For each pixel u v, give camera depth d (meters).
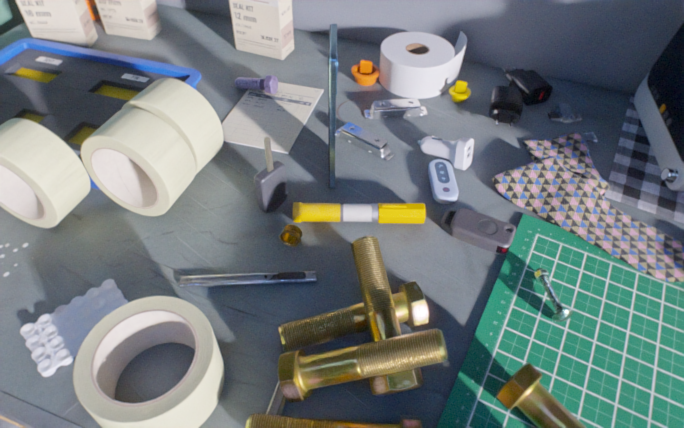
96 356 0.373
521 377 0.374
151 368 0.419
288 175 0.588
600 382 0.412
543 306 0.463
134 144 0.468
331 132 0.507
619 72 0.706
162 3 0.903
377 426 0.360
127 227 0.528
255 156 0.611
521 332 0.444
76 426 0.384
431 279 0.487
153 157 0.475
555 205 0.545
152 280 0.482
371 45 0.807
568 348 0.433
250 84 0.698
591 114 0.683
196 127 0.523
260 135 0.637
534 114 0.681
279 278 0.477
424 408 0.399
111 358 0.397
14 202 0.522
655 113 0.637
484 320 0.452
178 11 0.887
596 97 0.713
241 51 0.789
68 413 0.392
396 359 0.363
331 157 0.531
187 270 0.490
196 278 0.480
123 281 0.480
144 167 0.476
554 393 0.405
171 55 0.779
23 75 0.713
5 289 0.472
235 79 0.732
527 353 0.430
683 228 0.538
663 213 0.551
